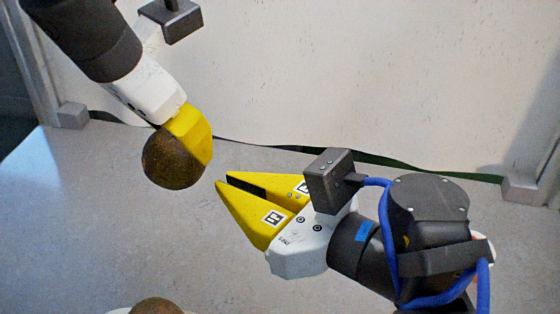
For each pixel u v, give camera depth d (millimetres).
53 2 363
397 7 730
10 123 2126
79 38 386
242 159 894
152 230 766
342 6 751
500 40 726
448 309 379
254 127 902
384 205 383
